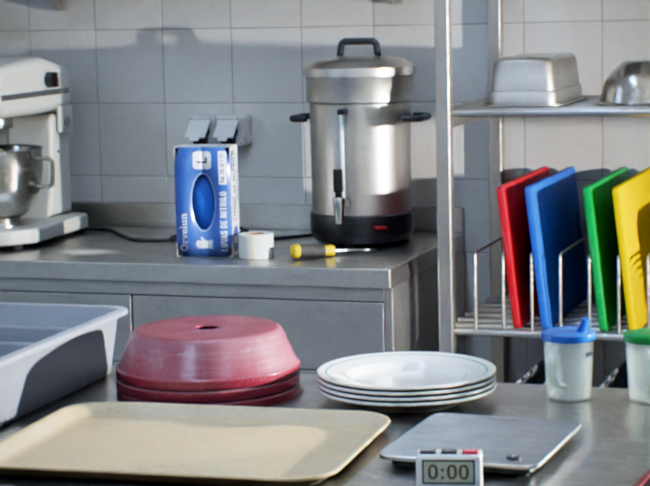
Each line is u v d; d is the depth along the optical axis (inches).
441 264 158.32
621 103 155.90
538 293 156.66
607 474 89.45
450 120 156.94
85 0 187.16
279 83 181.69
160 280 161.81
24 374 103.75
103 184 188.97
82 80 188.32
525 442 92.62
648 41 169.95
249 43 182.19
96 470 89.35
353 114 165.75
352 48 178.91
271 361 106.01
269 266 158.54
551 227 161.22
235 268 159.45
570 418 100.96
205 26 183.41
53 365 107.16
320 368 106.40
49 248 173.07
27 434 97.62
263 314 159.78
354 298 156.98
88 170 189.31
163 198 187.06
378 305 156.38
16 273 166.17
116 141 187.94
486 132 175.72
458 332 159.08
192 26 183.85
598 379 175.17
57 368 107.73
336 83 165.57
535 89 157.81
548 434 94.15
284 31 180.90
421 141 177.83
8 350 107.06
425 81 177.00
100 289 164.40
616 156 172.11
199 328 112.22
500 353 176.26
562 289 162.91
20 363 103.08
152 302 162.96
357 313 157.06
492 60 173.13
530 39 173.35
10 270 166.32
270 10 181.08
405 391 102.47
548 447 91.54
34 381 105.08
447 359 108.84
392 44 177.59
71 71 188.58
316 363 158.77
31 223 176.91
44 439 98.17
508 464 88.58
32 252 170.69
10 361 100.57
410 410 102.93
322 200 168.38
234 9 182.24
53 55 189.00
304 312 158.56
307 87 168.68
